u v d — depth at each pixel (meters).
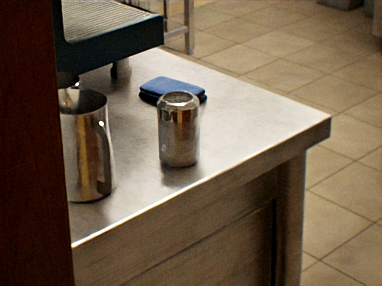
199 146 1.247
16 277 0.882
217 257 1.365
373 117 3.416
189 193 1.180
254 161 1.258
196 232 1.313
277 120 1.358
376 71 3.862
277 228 1.412
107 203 1.154
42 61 0.830
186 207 1.184
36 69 0.828
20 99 0.825
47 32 0.825
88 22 1.549
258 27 4.536
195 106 1.209
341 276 2.445
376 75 3.819
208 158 1.255
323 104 3.567
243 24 4.598
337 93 3.663
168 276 1.297
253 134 1.318
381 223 2.688
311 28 4.468
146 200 1.154
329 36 4.336
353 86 3.721
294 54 4.131
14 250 0.870
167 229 1.266
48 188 0.878
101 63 1.482
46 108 0.849
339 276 2.446
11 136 0.830
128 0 4.514
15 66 0.811
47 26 0.823
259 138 1.303
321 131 1.354
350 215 2.748
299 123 1.342
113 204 1.151
